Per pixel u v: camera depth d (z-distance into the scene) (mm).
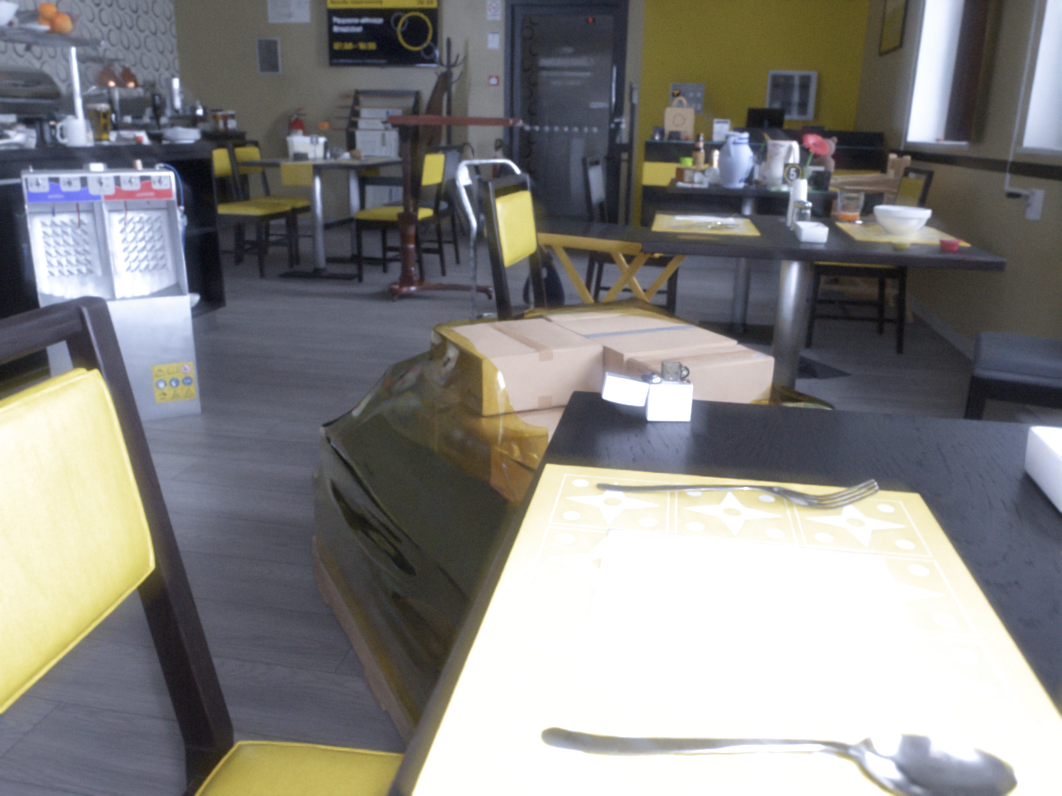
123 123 7158
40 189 2635
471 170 8132
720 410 790
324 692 1558
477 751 345
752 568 493
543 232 3032
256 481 2463
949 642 426
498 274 2244
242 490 2401
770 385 1600
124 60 7070
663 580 477
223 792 707
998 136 3879
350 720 1486
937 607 457
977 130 4177
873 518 563
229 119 8172
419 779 329
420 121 4612
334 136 8257
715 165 4443
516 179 2443
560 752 345
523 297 4902
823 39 7265
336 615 1750
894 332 4525
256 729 1456
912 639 426
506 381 1526
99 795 1298
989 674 400
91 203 2920
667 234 2098
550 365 1559
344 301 4954
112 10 7274
